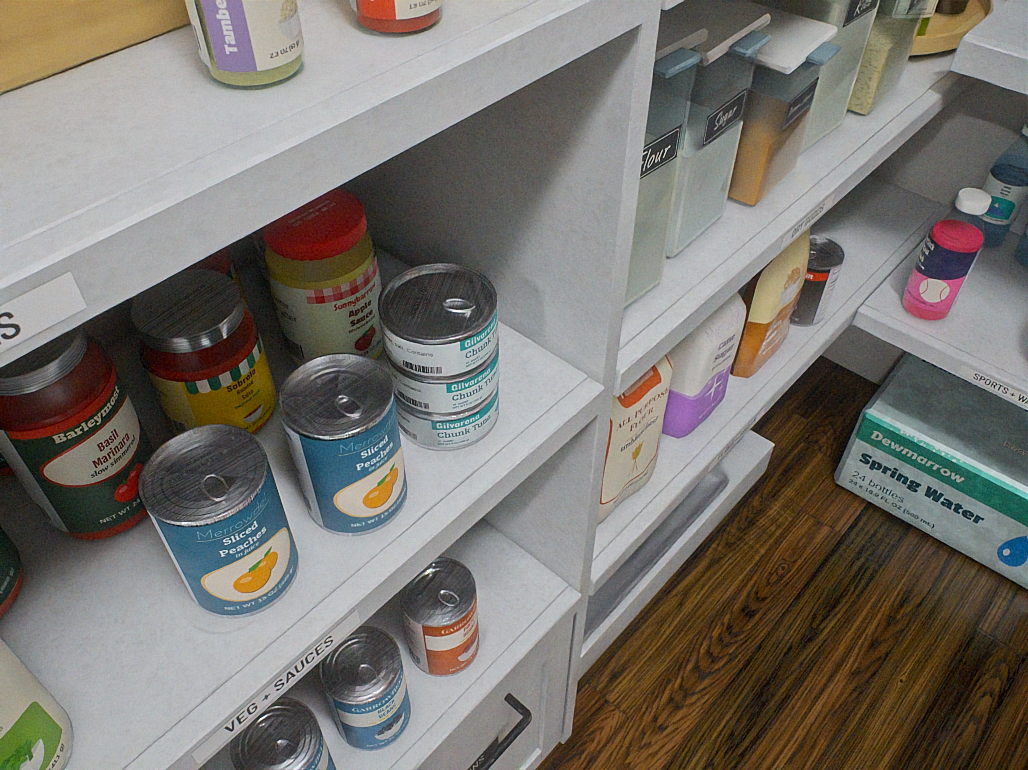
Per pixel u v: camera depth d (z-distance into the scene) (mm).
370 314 706
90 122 366
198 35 371
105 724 530
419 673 910
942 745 1293
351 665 802
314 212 664
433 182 741
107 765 513
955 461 1415
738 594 1469
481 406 660
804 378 1825
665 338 779
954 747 1291
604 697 1345
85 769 512
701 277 829
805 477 1643
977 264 1387
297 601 589
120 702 540
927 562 1513
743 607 1452
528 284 727
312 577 602
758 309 1126
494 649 929
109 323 758
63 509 587
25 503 646
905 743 1295
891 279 1361
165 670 555
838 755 1283
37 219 318
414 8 411
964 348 1252
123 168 341
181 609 585
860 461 1550
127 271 327
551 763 1275
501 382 732
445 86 407
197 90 385
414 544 620
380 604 617
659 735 1304
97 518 599
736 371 1208
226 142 355
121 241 319
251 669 555
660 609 1450
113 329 764
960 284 1240
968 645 1404
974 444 1426
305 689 898
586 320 699
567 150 609
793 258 1131
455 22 434
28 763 479
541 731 1170
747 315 1140
